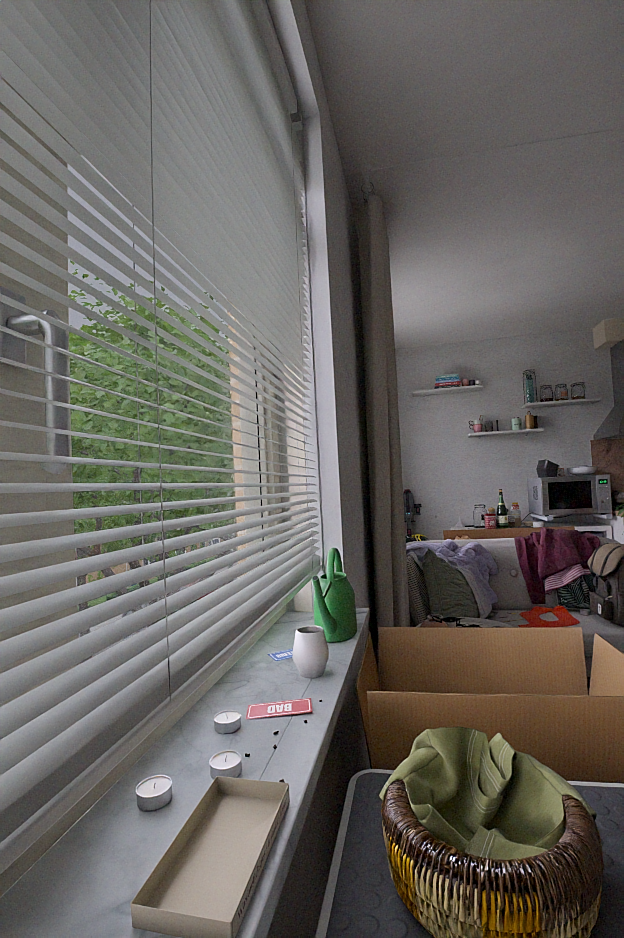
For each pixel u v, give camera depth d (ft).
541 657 3.435
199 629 1.764
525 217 7.083
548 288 9.849
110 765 1.181
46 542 1.078
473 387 12.808
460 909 1.300
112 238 1.401
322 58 4.234
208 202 2.115
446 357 13.549
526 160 5.769
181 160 1.818
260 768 1.780
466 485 13.351
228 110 2.400
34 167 1.053
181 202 1.895
